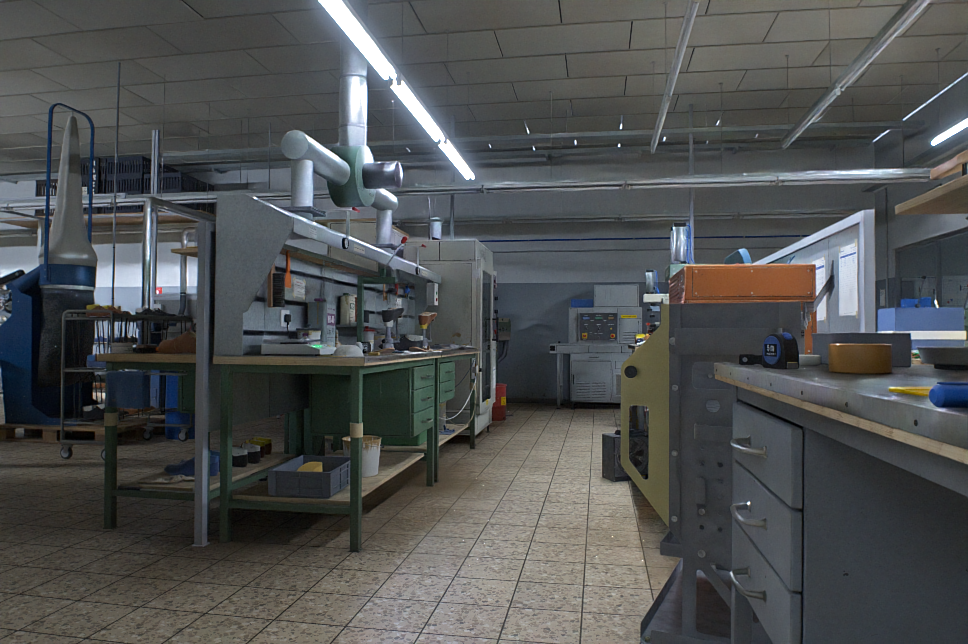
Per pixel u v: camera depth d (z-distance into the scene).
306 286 3.575
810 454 1.012
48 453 5.112
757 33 5.751
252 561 2.708
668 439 1.743
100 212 9.549
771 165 9.037
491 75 6.755
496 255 9.640
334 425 3.766
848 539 1.000
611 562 2.732
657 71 6.618
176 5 5.277
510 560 2.754
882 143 8.554
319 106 7.683
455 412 5.733
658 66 6.496
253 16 5.505
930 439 0.530
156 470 4.526
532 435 6.337
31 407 5.740
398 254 5.969
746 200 9.082
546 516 3.444
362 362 2.829
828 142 8.732
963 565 0.972
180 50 6.168
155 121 8.205
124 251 10.650
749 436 1.296
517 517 3.422
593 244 9.414
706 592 2.082
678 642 1.686
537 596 2.366
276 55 6.276
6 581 2.426
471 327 5.726
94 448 5.374
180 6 5.293
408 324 5.513
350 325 3.948
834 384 0.794
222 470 2.957
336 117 8.074
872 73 6.566
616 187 7.022
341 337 4.072
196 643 1.967
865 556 0.995
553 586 2.463
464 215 9.291
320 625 2.109
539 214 9.118
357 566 2.666
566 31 5.766
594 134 7.641
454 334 5.749
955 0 5.096
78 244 5.877
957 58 6.163
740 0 5.188
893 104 7.400
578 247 9.448
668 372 1.747
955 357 1.165
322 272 3.787
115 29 5.711
